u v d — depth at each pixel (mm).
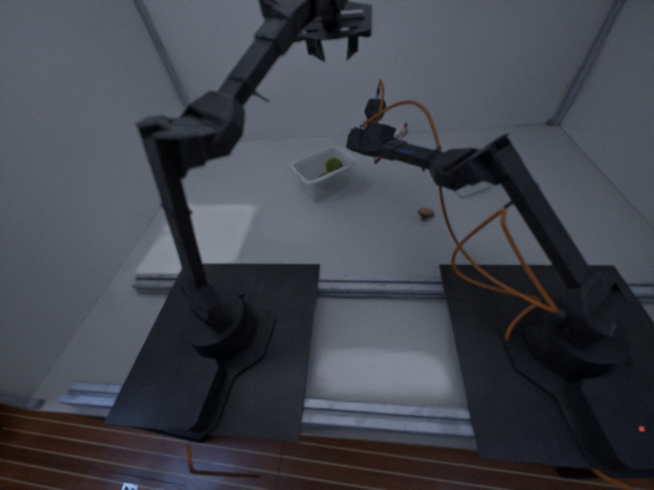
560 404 470
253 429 500
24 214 613
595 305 418
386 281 679
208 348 534
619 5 821
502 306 598
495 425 467
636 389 433
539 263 708
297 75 1053
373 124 628
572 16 860
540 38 908
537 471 1039
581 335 432
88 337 708
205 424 495
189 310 578
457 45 941
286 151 1182
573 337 452
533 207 422
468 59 969
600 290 426
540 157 980
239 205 983
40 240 643
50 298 663
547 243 429
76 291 723
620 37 829
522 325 559
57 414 1349
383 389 561
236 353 583
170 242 900
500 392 496
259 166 1130
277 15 383
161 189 381
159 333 642
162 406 490
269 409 518
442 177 482
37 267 637
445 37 927
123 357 663
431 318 646
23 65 611
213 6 915
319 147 1175
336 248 811
